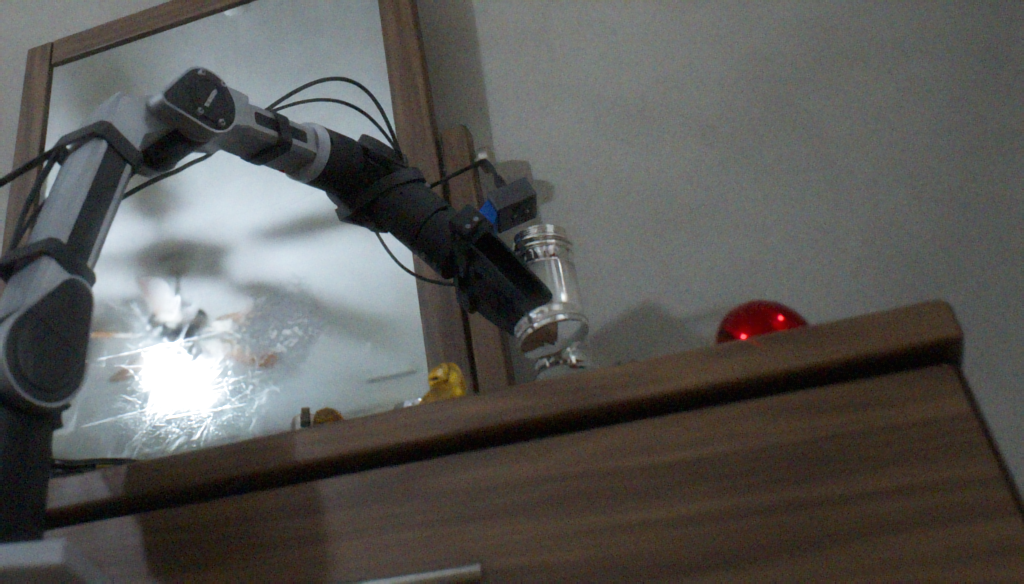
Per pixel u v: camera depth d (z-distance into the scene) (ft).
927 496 1.776
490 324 3.720
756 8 4.351
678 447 1.980
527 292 3.070
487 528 2.034
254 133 3.122
